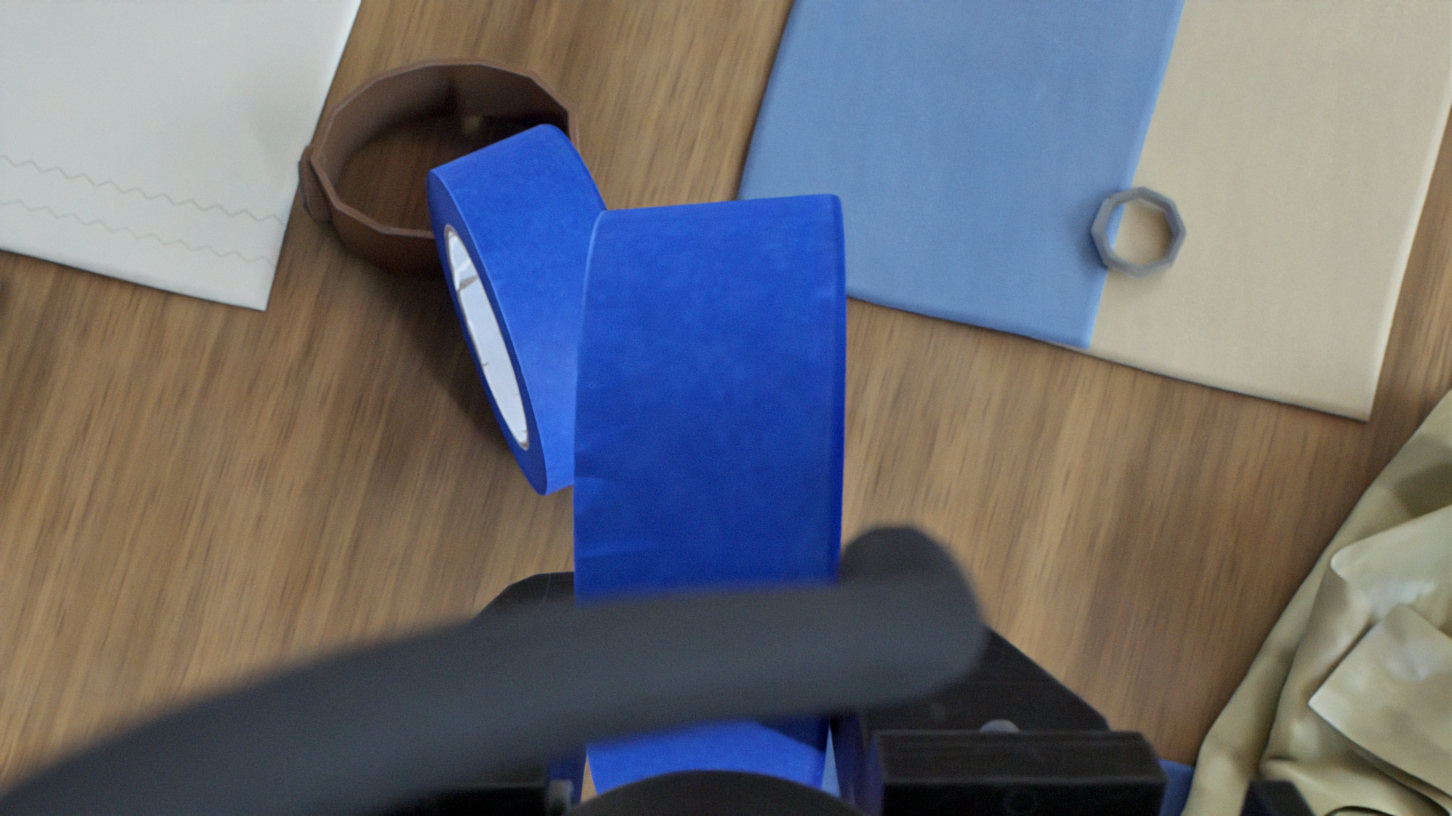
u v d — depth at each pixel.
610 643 0.060
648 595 0.066
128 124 0.544
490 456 0.523
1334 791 0.467
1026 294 0.514
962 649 0.078
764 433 0.205
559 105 0.503
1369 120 0.515
